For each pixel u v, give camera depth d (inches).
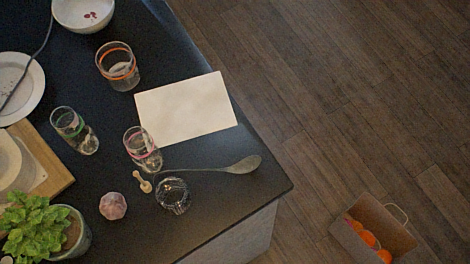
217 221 38.31
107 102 42.81
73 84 43.64
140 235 38.02
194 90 43.04
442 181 76.18
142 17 46.39
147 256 37.36
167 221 38.41
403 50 85.97
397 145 78.80
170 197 39.19
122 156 40.73
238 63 85.78
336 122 80.72
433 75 83.79
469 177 76.33
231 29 88.72
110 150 40.97
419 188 75.83
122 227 38.31
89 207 39.04
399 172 76.96
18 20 46.63
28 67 43.68
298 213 74.74
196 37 88.22
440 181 76.19
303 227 73.86
